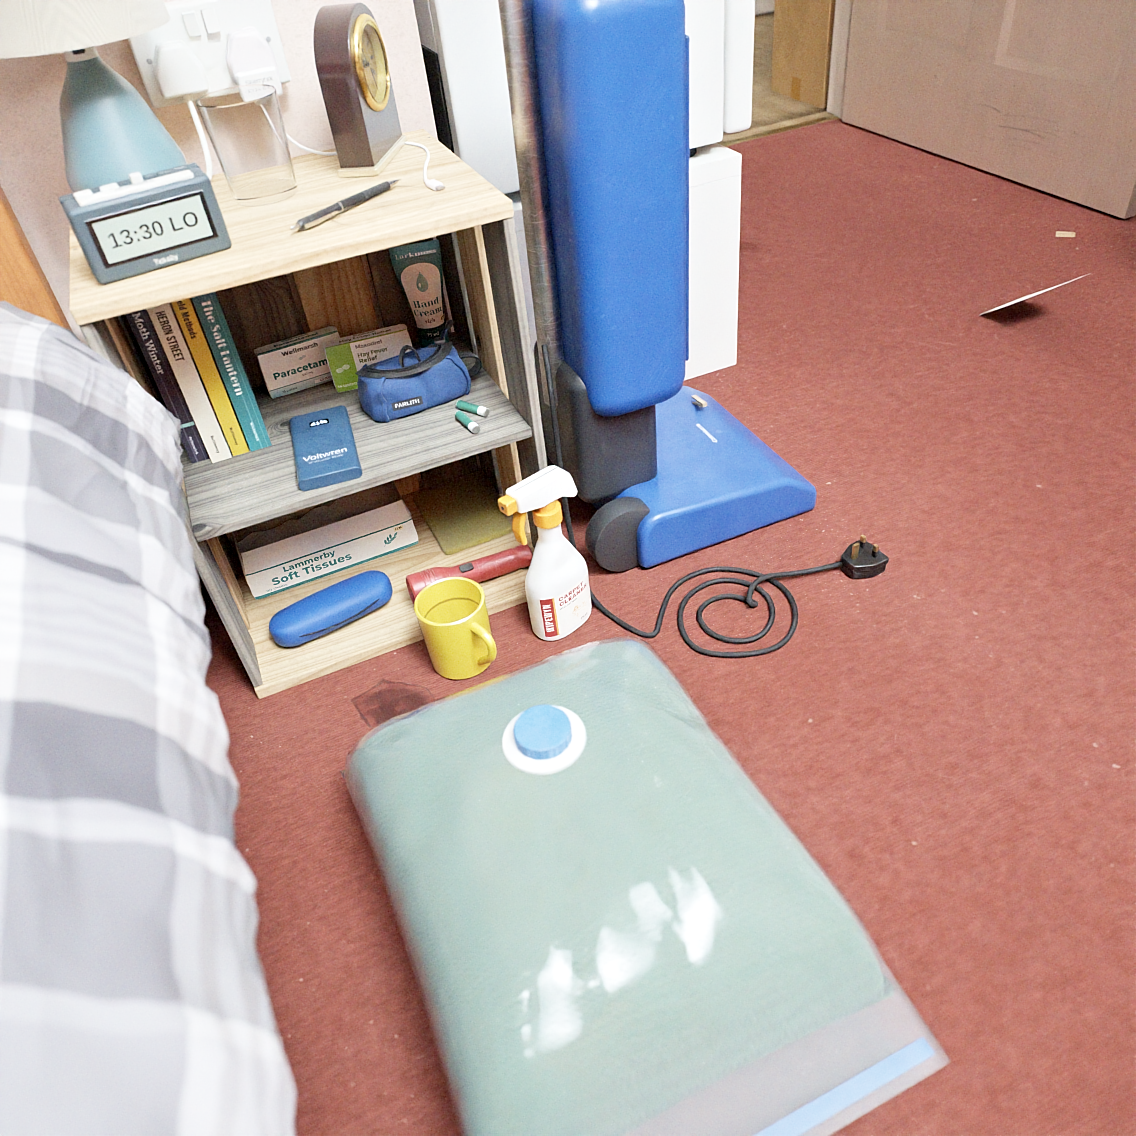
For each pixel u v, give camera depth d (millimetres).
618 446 1145
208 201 799
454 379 1069
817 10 2531
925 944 792
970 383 1464
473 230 978
